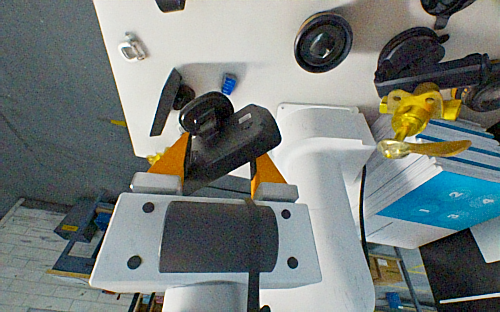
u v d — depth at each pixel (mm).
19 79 1418
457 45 266
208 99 190
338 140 301
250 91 340
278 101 349
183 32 282
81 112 1593
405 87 250
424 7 238
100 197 2387
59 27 1145
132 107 384
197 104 191
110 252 103
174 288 106
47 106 1577
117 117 1600
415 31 252
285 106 349
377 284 2843
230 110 202
